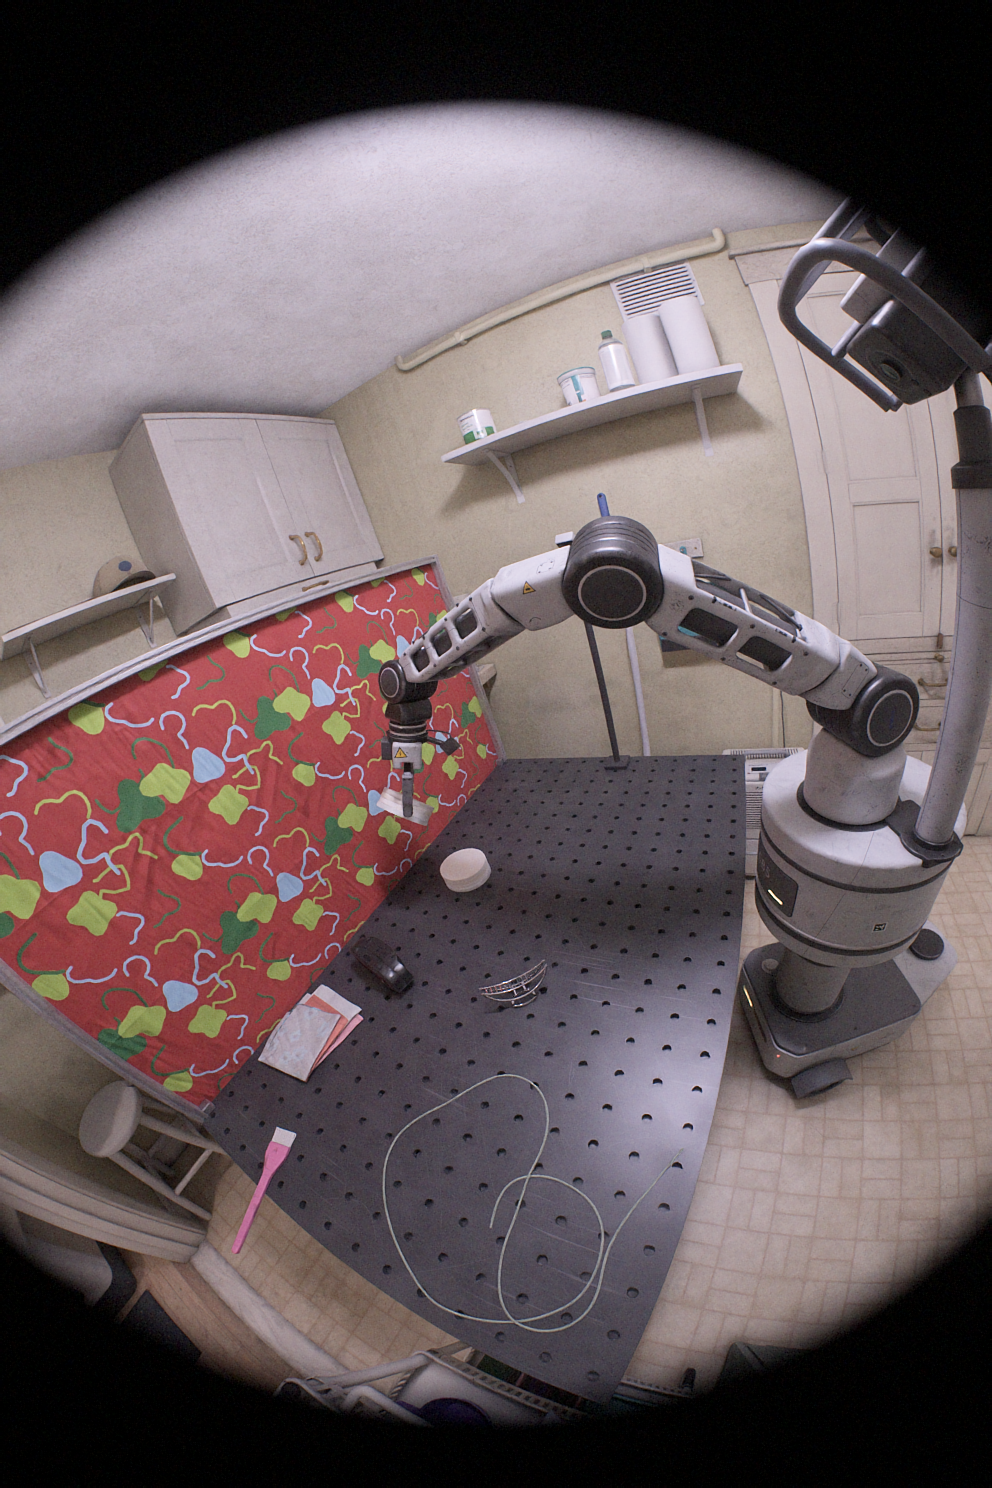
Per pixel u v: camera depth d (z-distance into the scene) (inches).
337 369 41.81
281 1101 21.01
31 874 14.82
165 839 21.34
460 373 43.51
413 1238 12.83
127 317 17.76
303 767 30.04
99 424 29.44
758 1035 34.17
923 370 6.93
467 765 47.80
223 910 24.15
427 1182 15.36
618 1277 9.76
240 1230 13.06
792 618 17.60
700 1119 14.91
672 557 16.47
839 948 21.23
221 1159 37.39
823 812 21.40
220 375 32.77
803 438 32.95
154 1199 28.09
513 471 49.31
